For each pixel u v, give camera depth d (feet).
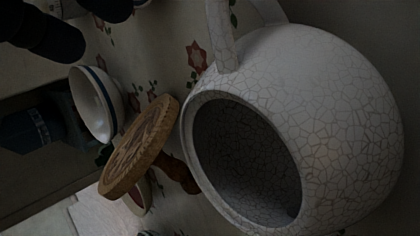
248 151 0.898
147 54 1.253
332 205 0.538
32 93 6.879
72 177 7.524
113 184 1.031
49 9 1.353
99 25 1.458
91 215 15.412
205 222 1.431
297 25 0.616
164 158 1.188
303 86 0.526
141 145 1.070
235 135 0.894
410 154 0.660
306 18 0.713
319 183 0.514
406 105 0.630
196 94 0.622
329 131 0.512
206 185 0.750
